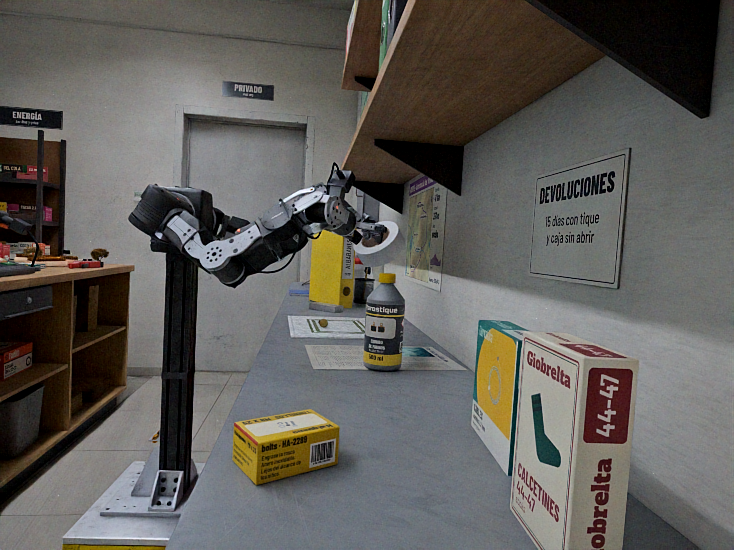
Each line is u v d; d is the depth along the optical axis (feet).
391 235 3.744
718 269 1.274
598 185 1.812
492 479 1.591
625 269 1.648
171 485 3.878
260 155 13.157
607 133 1.789
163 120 12.326
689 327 1.360
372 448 1.781
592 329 1.819
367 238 3.303
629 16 1.279
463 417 2.174
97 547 3.395
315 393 2.398
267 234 2.906
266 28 12.477
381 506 1.385
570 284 1.988
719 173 1.286
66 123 12.068
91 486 7.013
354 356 3.241
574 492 1.075
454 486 1.528
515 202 2.567
